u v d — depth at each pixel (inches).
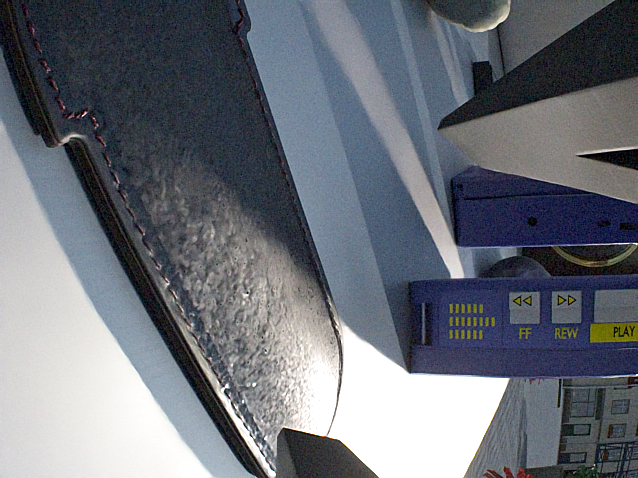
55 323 3.10
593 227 11.27
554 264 25.70
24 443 2.76
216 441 4.50
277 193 4.88
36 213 3.00
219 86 4.01
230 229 4.16
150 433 3.79
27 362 2.87
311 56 6.34
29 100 2.81
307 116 6.20
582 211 11.31
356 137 7.49
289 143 5.82
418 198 10.09
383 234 8.32
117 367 3.56
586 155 2.08
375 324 7.93
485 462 144.68
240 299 4.32
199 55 3.78
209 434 4.43
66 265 3.21
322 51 6.61
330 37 6.84
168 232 3.73
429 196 10.80
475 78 16.40
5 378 2.71
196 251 3.93
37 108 2.82
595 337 7.88
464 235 12.62
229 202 4.12
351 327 7.15
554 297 8.03
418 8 10.97
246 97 4.50
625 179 2.06
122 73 3.24
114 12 3.08
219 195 4.03
